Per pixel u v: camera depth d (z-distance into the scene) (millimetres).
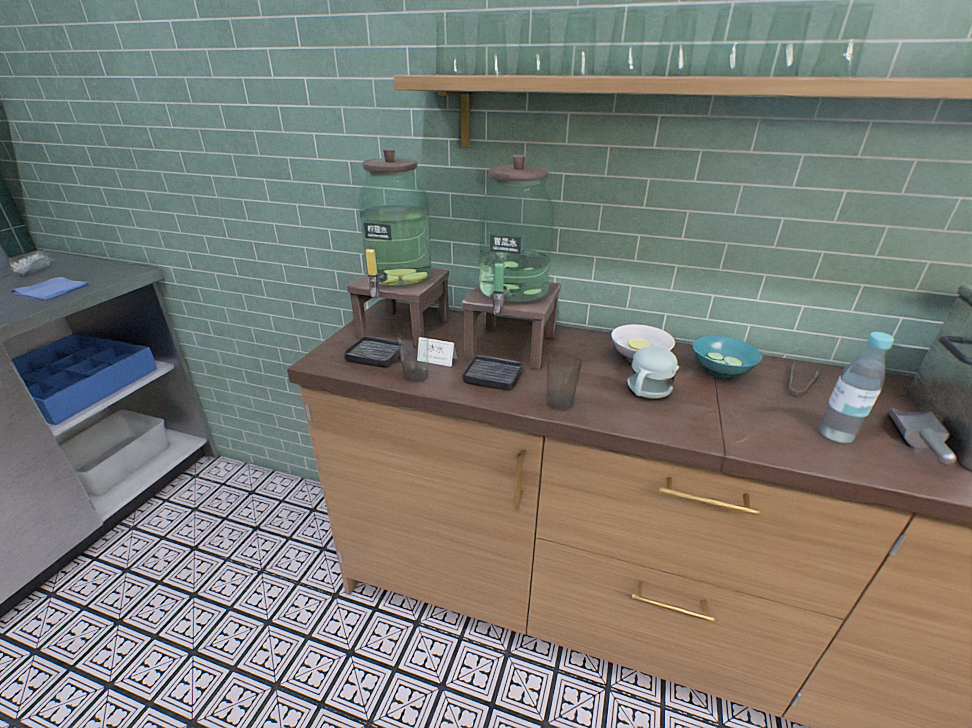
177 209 1626
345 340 1296
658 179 1123
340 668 1452
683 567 1111
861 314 1124
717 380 1132
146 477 1987
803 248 1097
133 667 1454
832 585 1003
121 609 1612
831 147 993
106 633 1543
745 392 1089
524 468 1120
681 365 1191
